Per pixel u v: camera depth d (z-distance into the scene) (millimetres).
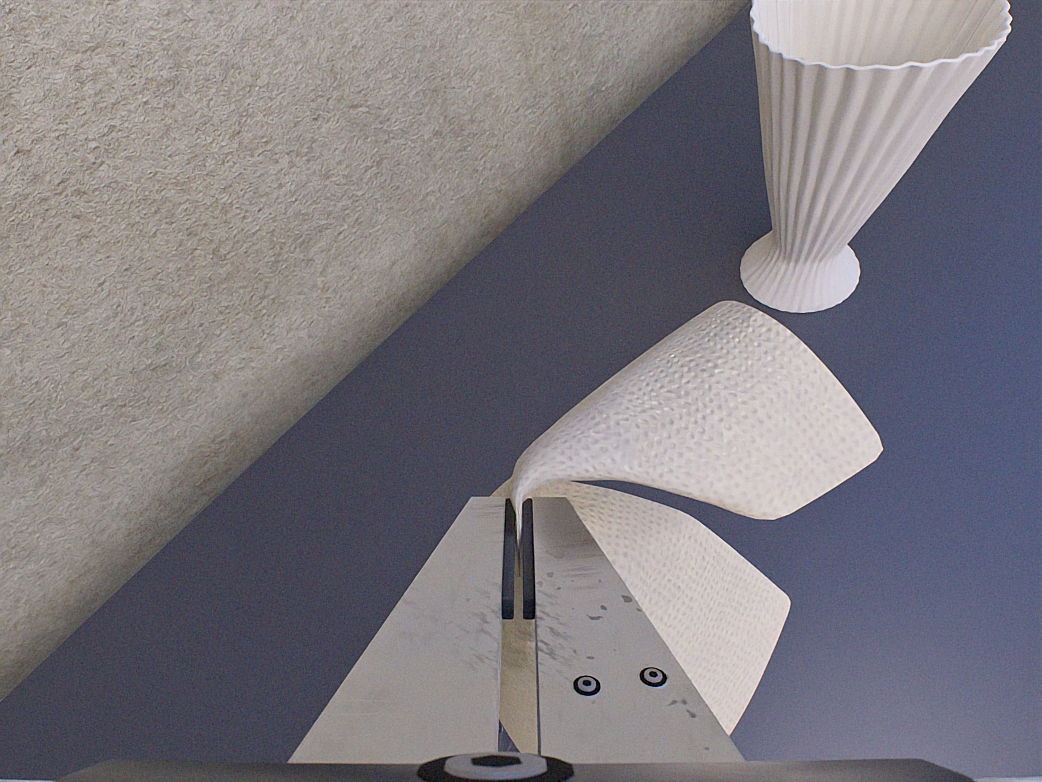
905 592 528
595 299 686
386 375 692
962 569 527
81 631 635
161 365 665
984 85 711
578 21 779
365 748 79
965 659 502
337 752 79
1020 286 613
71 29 445
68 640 634
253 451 841
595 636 99
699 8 927
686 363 141
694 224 702
